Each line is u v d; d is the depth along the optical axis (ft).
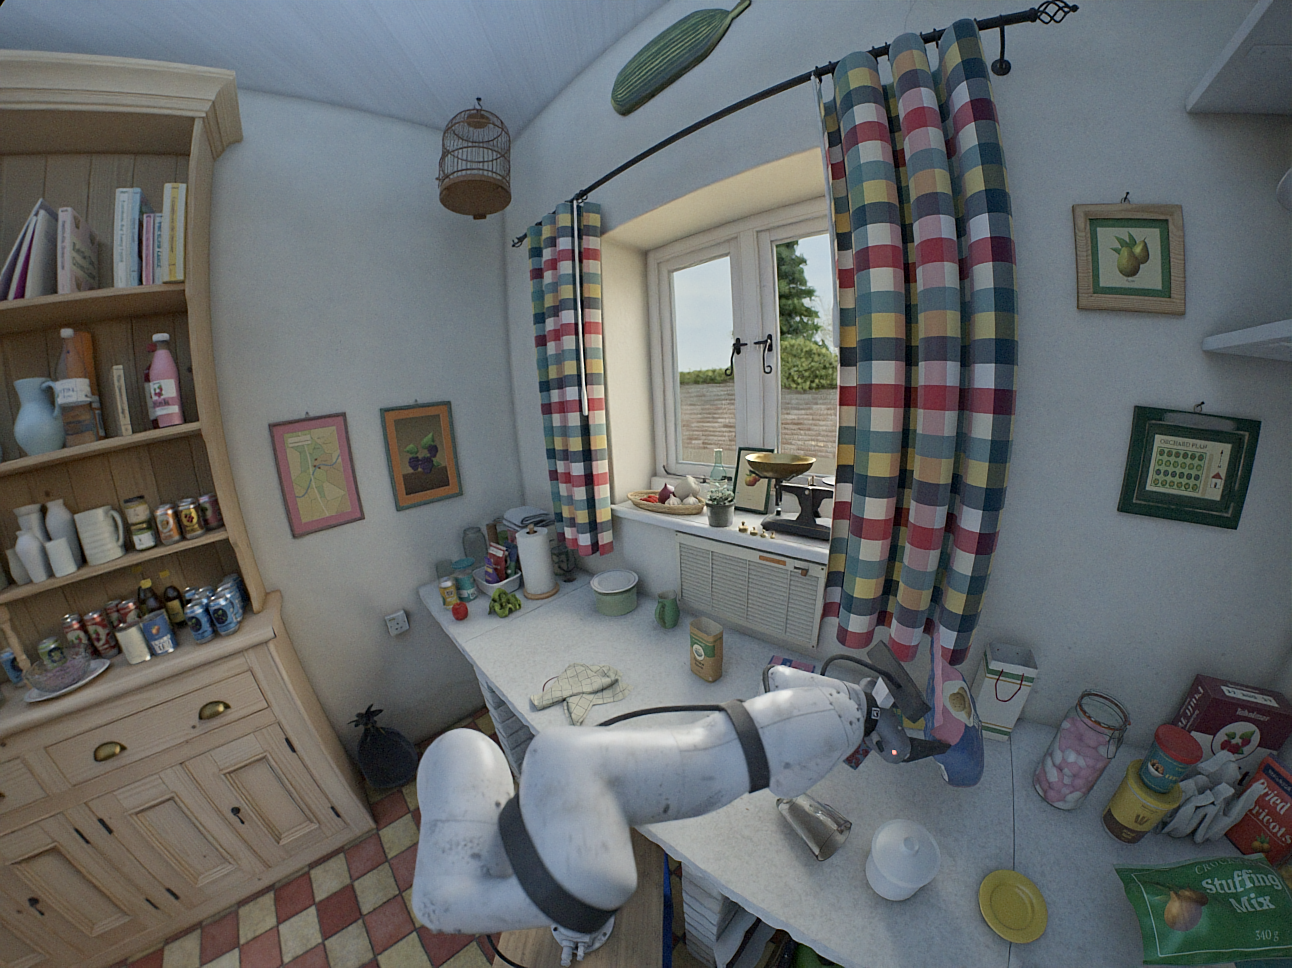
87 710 1.085
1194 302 0.903
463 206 3.800
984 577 1.808
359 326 3.647
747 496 3.898
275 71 1.762
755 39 2.000
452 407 4.836
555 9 2.240
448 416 4.783
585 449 3.984
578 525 4.136
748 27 1.986
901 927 1.032
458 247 4.414
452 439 4.874
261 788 2.297
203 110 1.293
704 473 4.482
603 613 4.045
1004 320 1.428
